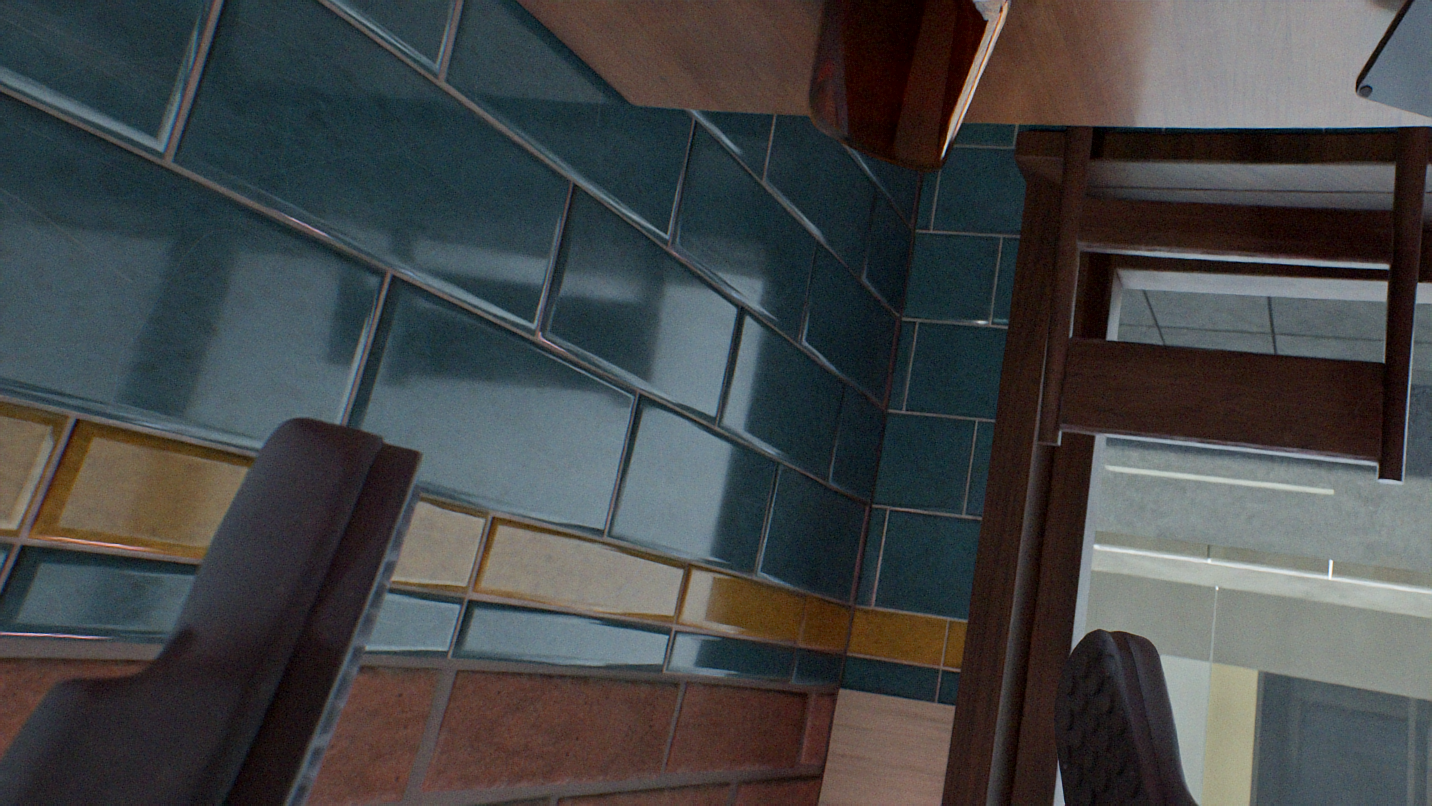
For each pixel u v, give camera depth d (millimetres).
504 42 681
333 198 586
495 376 682
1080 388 1031
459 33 653
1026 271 1215
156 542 526
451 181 648
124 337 510
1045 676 1185
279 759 86
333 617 94
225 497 548
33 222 483
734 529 936
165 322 522
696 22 658
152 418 521
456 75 651
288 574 94
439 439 649
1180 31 579
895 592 1162
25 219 481
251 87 551
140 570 521
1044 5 578
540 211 709
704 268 873
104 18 501
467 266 660
